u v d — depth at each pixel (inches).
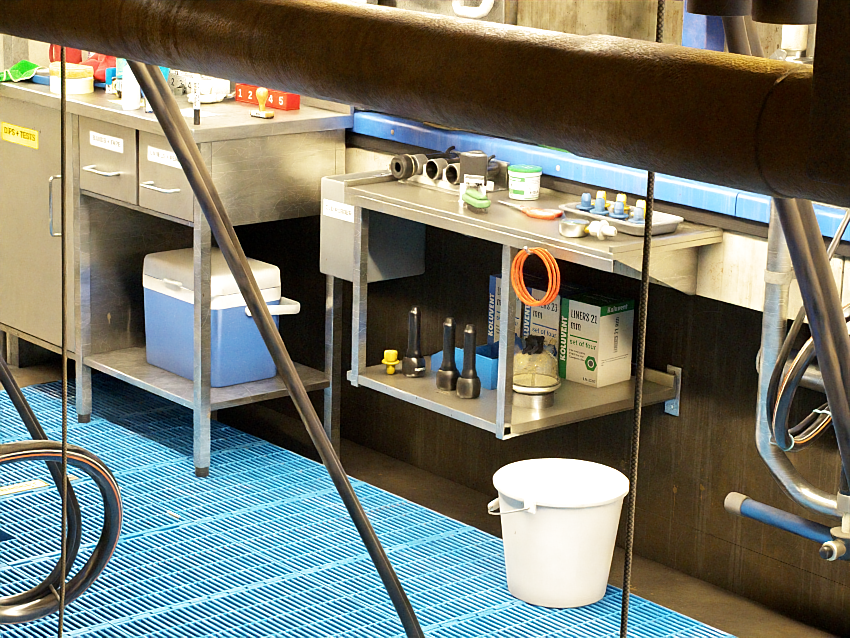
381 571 88.05
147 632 171.98
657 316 199.93
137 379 218.06
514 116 43.01
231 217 206.88
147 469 213.12
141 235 228.10
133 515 199.68
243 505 203.38
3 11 58.35
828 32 35.61
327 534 196.02
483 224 182.10
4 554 189.27
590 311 197.03
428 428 228.88
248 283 80.09
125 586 182.02
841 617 187.46
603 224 175.15
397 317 230.40
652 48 40.70
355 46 46.60
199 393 208.89
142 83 74.71
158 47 52.77
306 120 210.28
